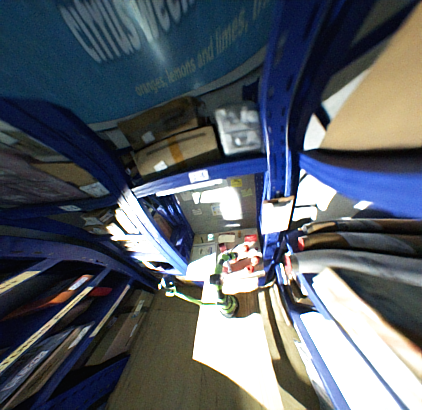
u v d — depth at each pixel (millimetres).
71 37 596
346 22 298
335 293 326
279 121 333
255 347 673
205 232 1440
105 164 462
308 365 972
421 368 261
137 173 823
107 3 540
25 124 410
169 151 469
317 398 955
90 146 420
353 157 290
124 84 625
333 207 877
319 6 253
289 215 561
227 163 453
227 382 1014
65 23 584
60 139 420
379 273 431
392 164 235
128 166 727
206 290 978
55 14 582
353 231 609
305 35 284
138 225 724
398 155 253
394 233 590
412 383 280
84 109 720
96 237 912
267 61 277
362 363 389
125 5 532
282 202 511
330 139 338
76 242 1193
